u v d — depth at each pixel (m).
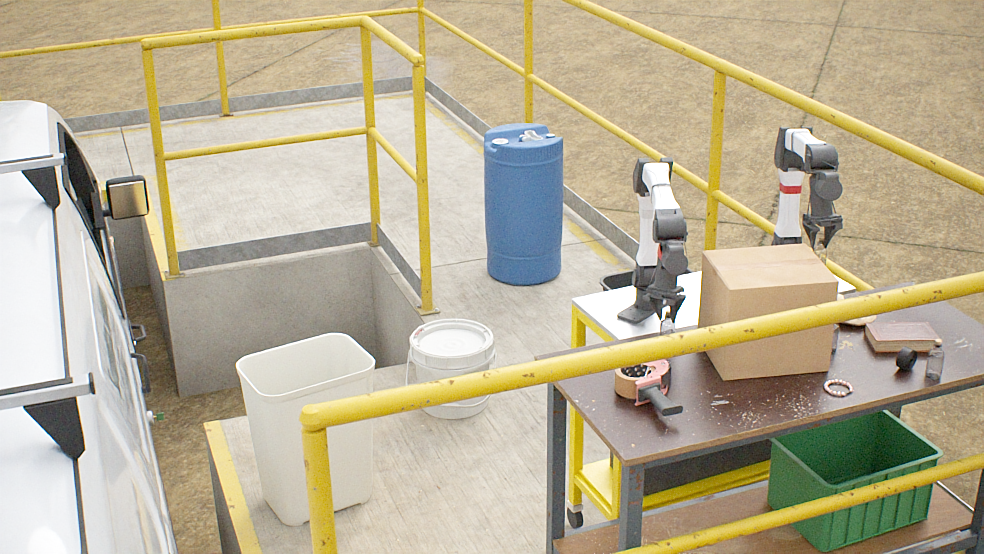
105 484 2.337
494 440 4.149
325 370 3.858
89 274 3.459
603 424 2.724
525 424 4.242
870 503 3.112
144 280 6.870
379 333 5.830
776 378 2.902
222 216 6.164
